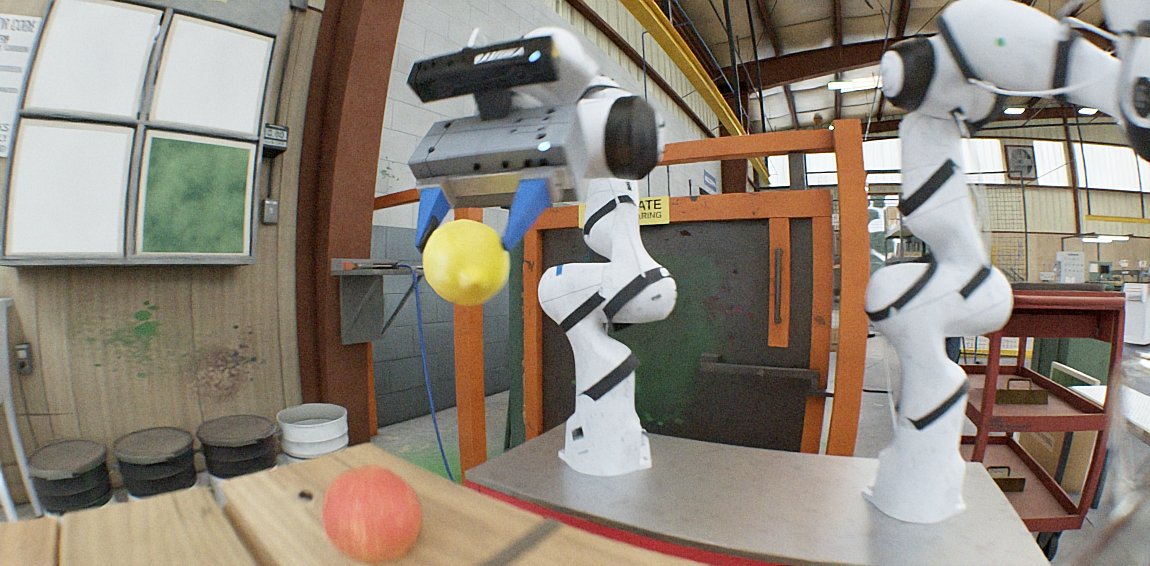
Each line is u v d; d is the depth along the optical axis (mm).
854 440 993
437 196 329
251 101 1499
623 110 449
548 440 939
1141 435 587
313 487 405
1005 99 386
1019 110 7817
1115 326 585
